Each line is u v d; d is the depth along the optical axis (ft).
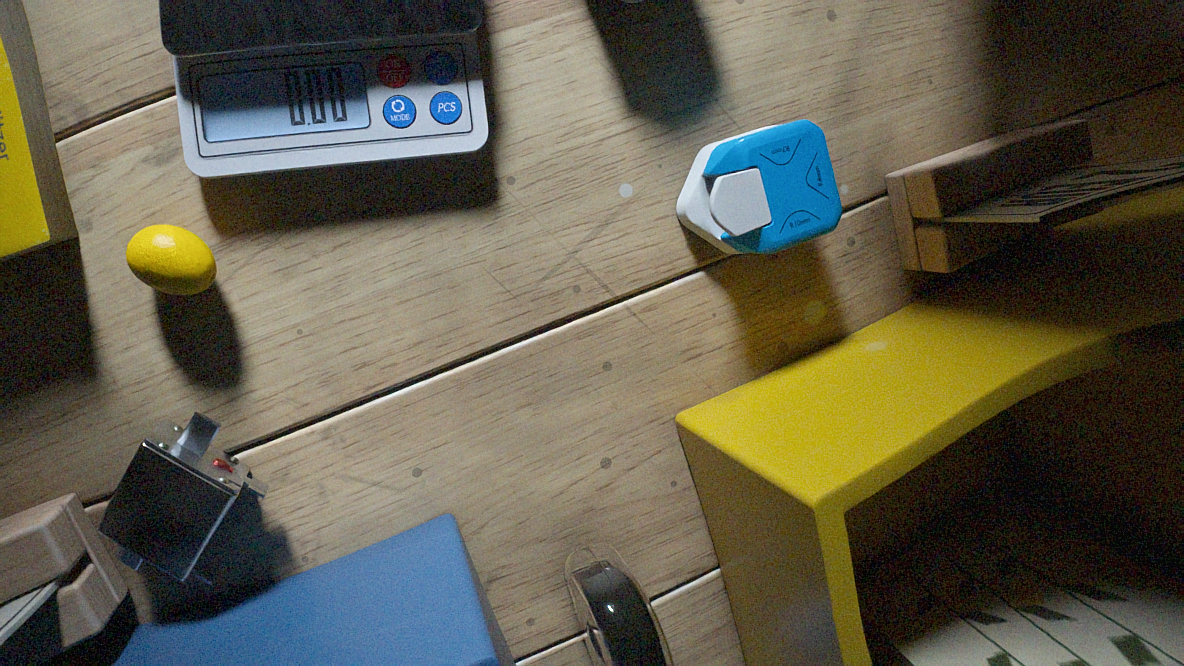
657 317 1.033
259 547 0.932
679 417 1.033
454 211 0.959
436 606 0.751
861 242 1.101
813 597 0.761
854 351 1.030
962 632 0.956
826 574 0.711
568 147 0.987
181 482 0.811
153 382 0.890
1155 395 0.958
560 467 1.016
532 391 1.000
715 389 1.061
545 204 0.986
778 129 0.935
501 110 0.963
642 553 1.054
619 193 1.008
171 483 0.808
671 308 1.037
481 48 0.952
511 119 0.967
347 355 0.941
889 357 0.959
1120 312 0.827
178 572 0.815
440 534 0.921
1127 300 0.853
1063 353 0.767
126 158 0.865
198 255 0.822
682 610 1.077
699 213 0.994
